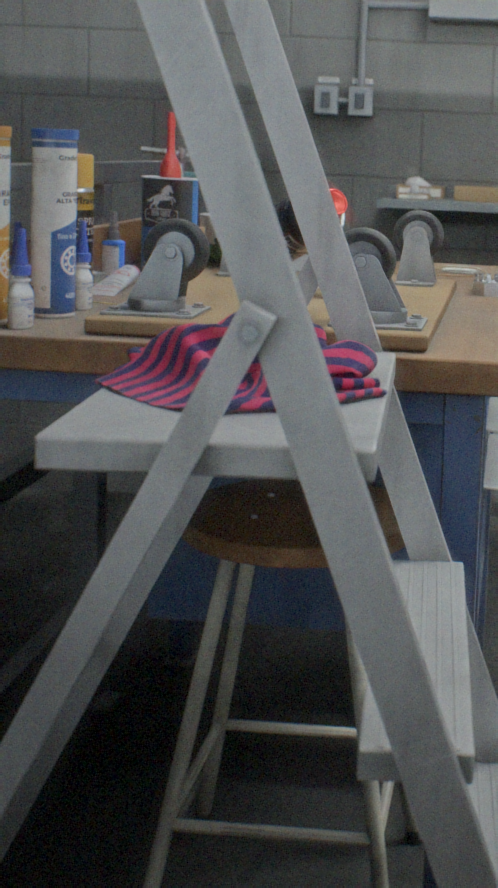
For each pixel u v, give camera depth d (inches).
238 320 31.22
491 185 137.96
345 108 138.18
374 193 138.87
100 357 53.28
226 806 77.54
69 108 140.15
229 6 47.48
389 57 137.33
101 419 35.17
